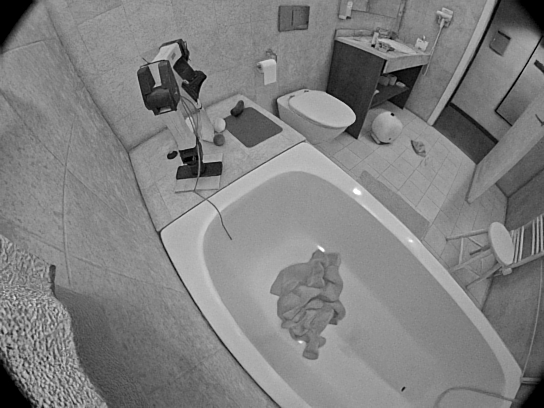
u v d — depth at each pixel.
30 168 0.137
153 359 0.191
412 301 0.712
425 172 1.531
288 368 0.551
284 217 1.003
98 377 0.067
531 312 0.431
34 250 0.107
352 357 0.761
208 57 0.809
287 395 0.392
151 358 0.189
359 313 0.878
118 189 0.485
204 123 0.823
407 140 1.751
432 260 0.584
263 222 0.929
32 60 0.144
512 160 0.822
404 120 1.946
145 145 0.888
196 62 0.791
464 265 0.890
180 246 0.621
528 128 0.697
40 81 0.180
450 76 1.369
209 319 0.506
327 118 1.133
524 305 0.514
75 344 0.054
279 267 1.008
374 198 0.720
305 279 0.967
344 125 1.116
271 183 0.787
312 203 0.919
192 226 0.660
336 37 1.150
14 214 0.093
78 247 0.192
